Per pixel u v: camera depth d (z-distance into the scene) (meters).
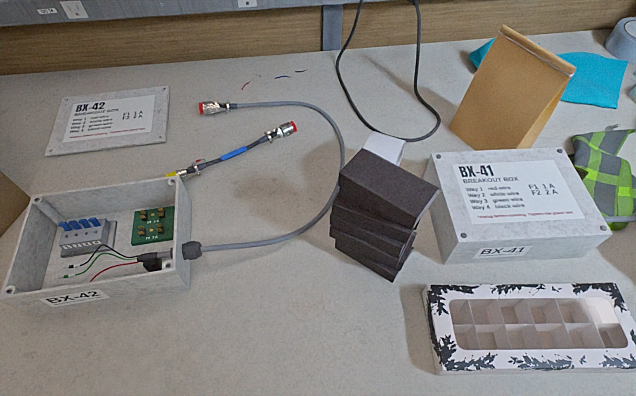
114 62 0.799
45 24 0.717
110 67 0.790
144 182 0.534
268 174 0.625
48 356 0.461
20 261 0.474
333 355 0.461
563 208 0.500
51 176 0.623
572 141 0.659
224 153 0.651
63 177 0.621
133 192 0.547
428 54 0.815
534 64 0.521
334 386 0.441
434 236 0.557
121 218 0.571
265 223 0.570
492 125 0.602
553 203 0.504
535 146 0.660
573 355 0.424
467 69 0.785
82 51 0.770
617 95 0.729
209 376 0.448
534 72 0.523
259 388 0.440
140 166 0.635
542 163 0.545
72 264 0.527
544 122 0.578
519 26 0.852
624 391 0.437
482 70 0.584
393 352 0.463
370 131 0.682
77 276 0.517
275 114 0.708
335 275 0.521
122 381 0.444
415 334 0.475
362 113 0.709
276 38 0.800
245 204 0.590
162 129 0.673
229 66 0.792
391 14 0.789
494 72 0.568
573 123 0.692
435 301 0.461
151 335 0.475
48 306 0.472
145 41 0.769
